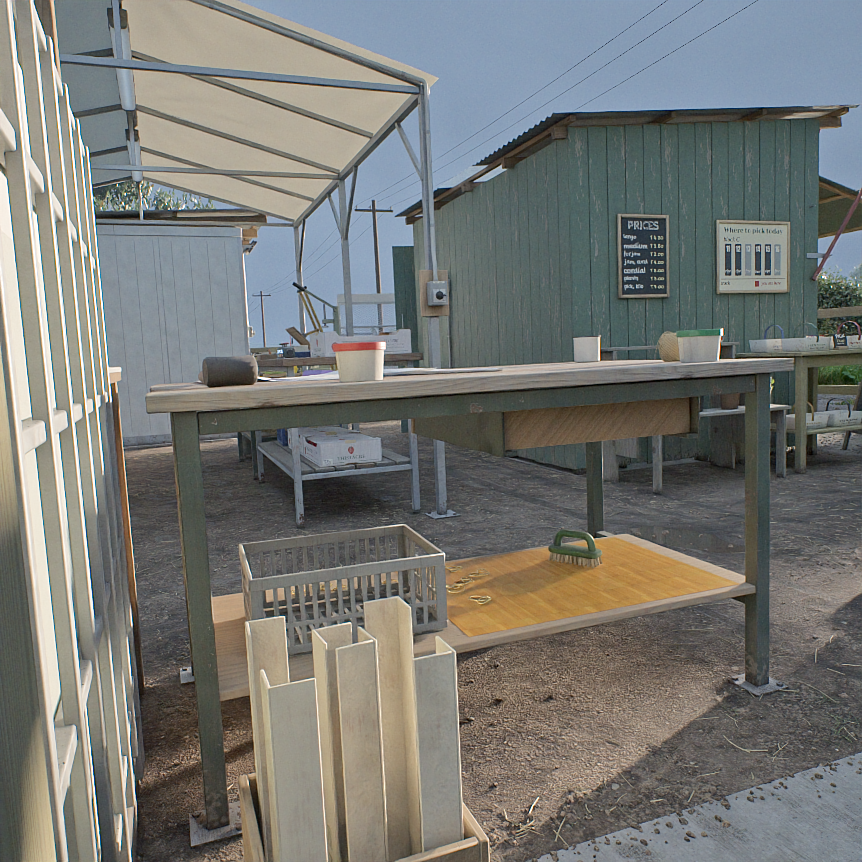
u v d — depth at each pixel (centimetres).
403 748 100.6
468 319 623.1
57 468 57.4
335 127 441.3
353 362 139.1
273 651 92.8
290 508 416.9
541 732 160.3
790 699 169.9
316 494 457.2
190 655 195.2
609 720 164.2
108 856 74.2
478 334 606.2
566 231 465.4
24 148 54.6
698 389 162.1
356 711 83.4
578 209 461.0
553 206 477.6
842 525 324.2
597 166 463.3
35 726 28.6
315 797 75.4
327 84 340.4
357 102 401.3
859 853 117.8
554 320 488.1
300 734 74.2
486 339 591.9
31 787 27.0
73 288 81.2
